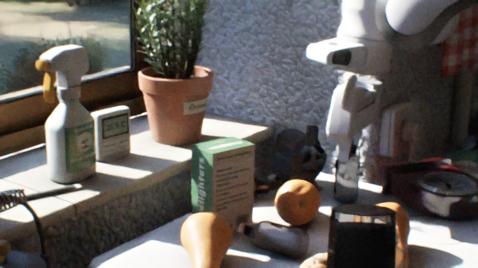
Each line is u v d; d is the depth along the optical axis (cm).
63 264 114.8
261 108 152.2
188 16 129.1
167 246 111.3
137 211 126.2
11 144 131.2
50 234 111.6
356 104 117.3
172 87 132.5
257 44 149.4
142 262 106.2
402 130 139.5
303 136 131.5
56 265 113.6
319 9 139.8
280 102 149.3
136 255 108.3
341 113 116.9
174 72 135.8
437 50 155.9
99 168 125.5
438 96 160.7
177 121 135.6
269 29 147.0
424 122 156.4
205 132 145.6
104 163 127.9
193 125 137.2
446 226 118.9
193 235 103.2
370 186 135.7
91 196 113.9
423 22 107.0
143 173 123.6
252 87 152.4
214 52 155.9
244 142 115.2
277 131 151.2
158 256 108.1
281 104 149.3
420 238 114.7
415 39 108.4
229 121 152.9
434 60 155.4
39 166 125.9
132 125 149.4
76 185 116.4
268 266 105.6
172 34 132.8
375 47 119.6
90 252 119.1
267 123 152.2
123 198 123.0
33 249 109.3
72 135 116.2
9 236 101.8
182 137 137.1
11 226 102.7
